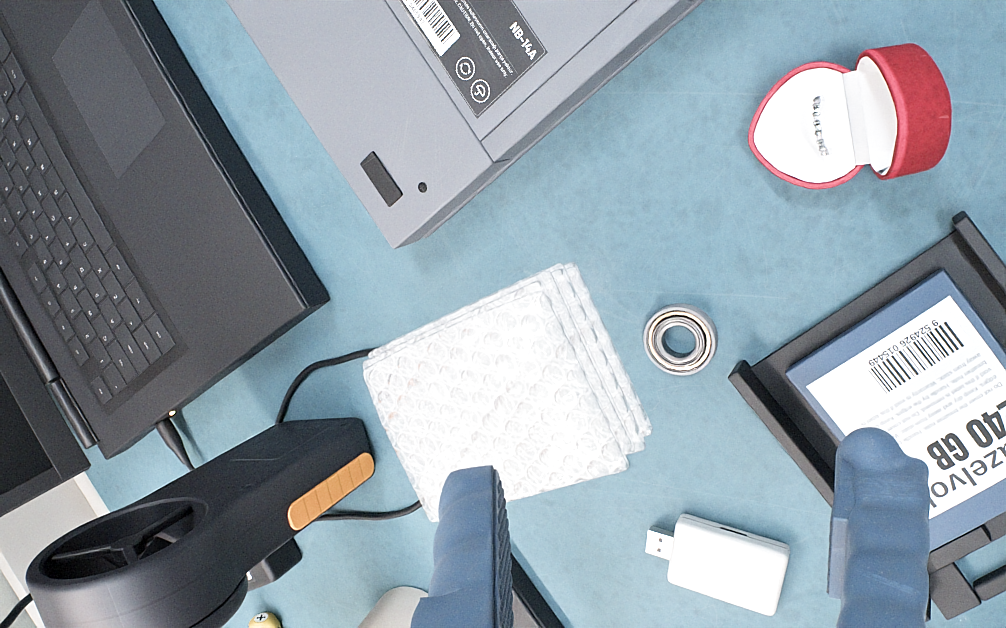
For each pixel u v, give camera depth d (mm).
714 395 334
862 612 182
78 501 581
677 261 323
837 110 268
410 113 325
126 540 329
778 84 274
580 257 342
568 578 399
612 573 385
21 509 545
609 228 332
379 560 458
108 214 440
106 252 450
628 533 374
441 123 320
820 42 276
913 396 285
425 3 308
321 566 483
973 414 276
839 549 221
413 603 437
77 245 459
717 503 348
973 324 269
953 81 260
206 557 313
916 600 183
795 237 300
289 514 367
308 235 409
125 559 322
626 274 335
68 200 451
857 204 286
